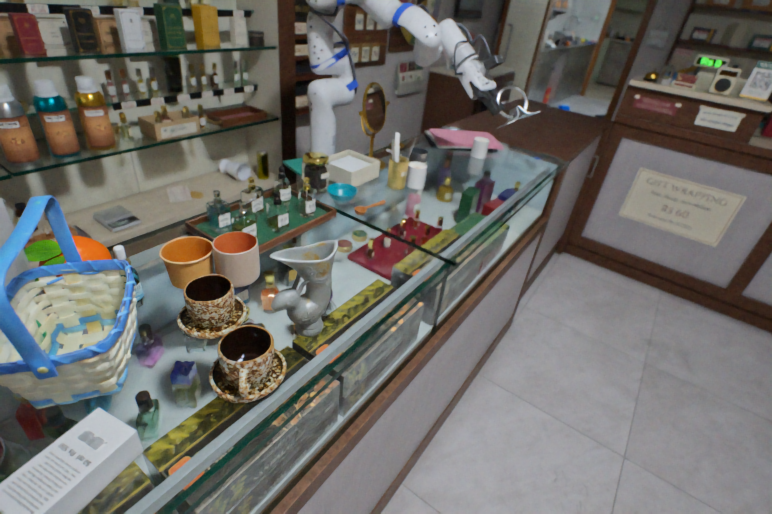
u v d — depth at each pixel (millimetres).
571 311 2249
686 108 2083
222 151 2046
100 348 493
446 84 3301
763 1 3317
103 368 514
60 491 423
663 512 1388
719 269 2294
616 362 1958
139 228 1559
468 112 3289
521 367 1866
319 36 1330
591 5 7192
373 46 2591
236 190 1904
